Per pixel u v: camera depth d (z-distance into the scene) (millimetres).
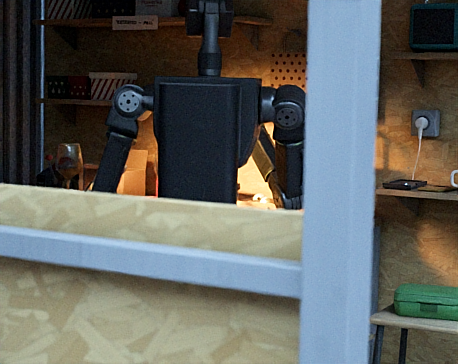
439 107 3206
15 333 1181
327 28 890
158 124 2476
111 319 1105
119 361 1103
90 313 1120
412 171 3267
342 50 884
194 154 2451
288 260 986
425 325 2740
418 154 3184
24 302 1170
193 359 1052
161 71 3750
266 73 3521
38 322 1161
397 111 3280
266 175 2887
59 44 3994
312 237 912
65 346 1142
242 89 2537
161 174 2469
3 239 1123
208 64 2597
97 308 1114
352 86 882
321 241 908
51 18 3796
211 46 2596
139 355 1089
